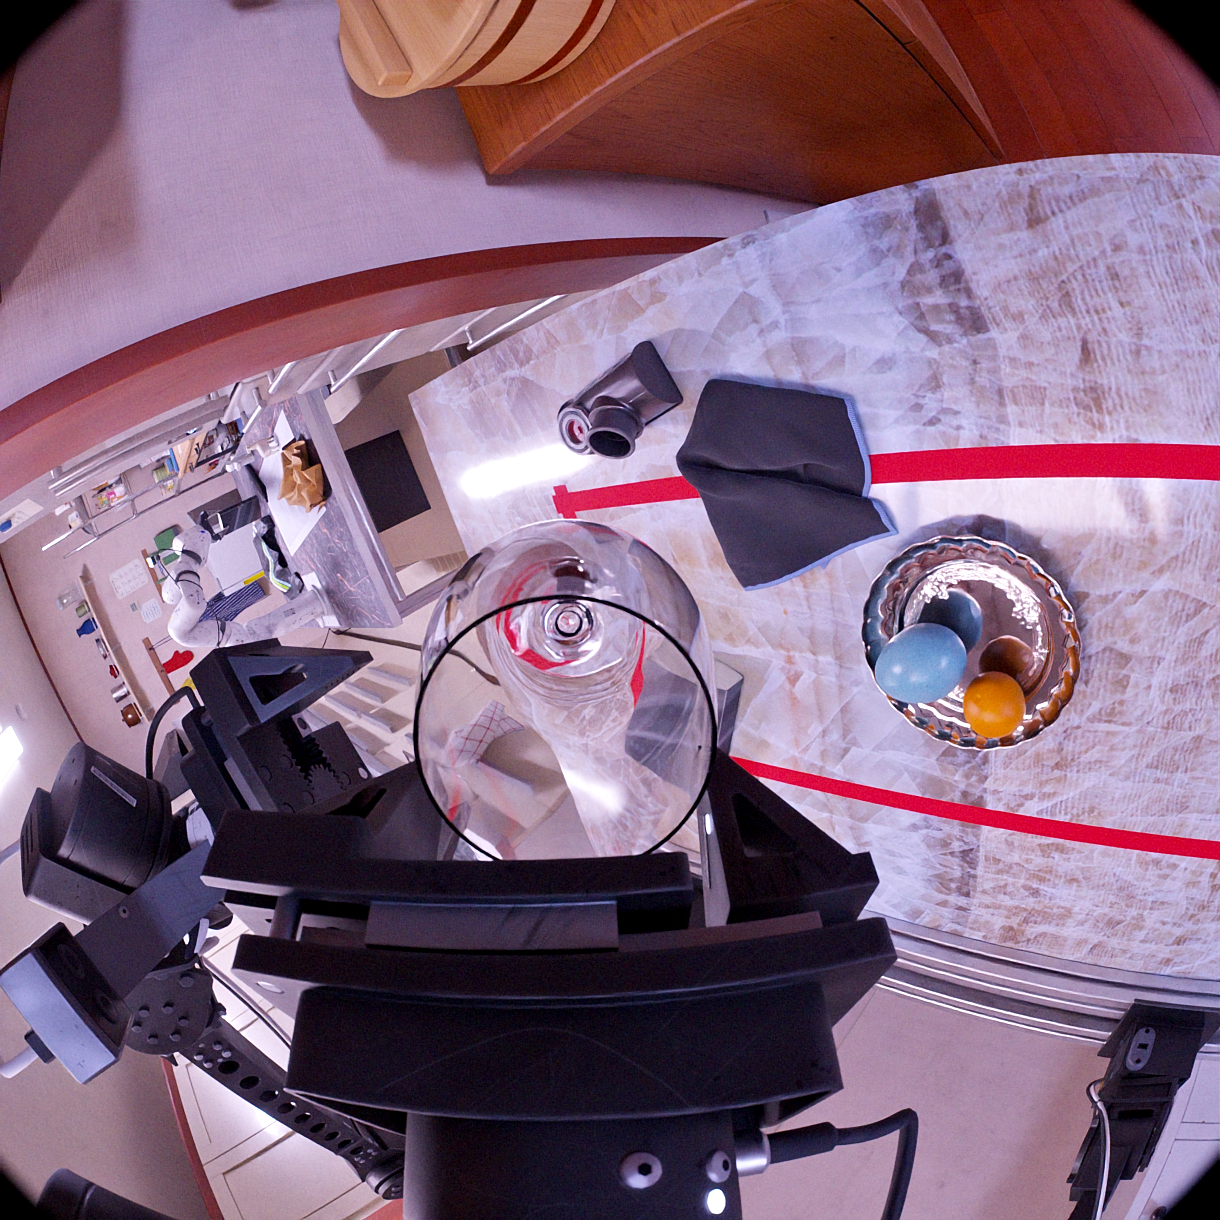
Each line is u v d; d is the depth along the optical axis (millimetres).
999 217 247
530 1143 60
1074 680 335
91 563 3314
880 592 434
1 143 146
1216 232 140
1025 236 242
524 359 593
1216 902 279
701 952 78
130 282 288
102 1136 707
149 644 3663
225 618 4087
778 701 580
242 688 195
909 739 486
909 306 323
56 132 191
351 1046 68
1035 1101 788
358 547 1512
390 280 420
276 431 1608
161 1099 1200
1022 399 299
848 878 110
